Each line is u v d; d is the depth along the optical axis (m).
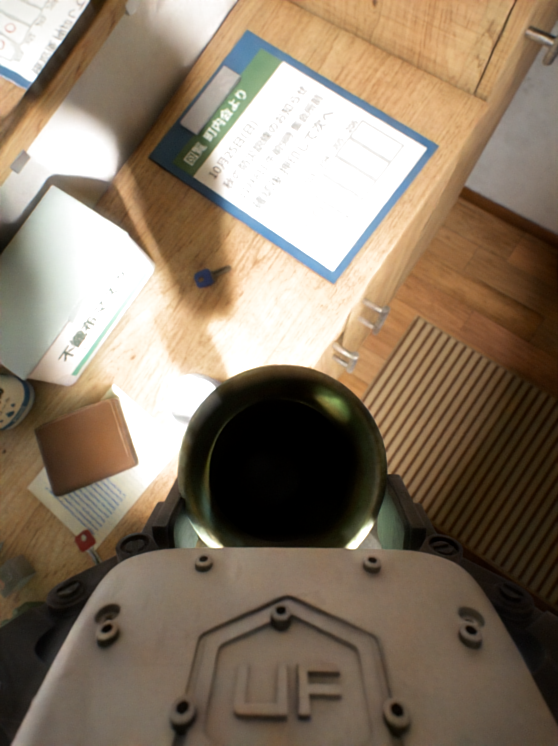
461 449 1.388
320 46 0.588
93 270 0.479
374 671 0.080
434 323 1.453
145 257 0.537
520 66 0.665
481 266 1.460
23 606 0.511
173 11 0.544
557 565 1.317
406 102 0.565
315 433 0.276
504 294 1.441
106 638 0.086
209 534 0.159
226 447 0.290
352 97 0.569
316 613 0.094
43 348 0.473
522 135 1.154
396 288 1.265
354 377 1.457
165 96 0.608
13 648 0.110
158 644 0.086
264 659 0.083
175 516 0.151
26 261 0.489
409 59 0.571
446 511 1.369
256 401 0.192
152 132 0.598
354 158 0.558
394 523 0.157
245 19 0.605
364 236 0.544
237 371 0.543
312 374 0.179
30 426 0.562
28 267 0.487
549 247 1.445
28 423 0.563
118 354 0.562
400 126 0.557
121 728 0.072
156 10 0.523
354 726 0.072
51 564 0.537
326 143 0.564
